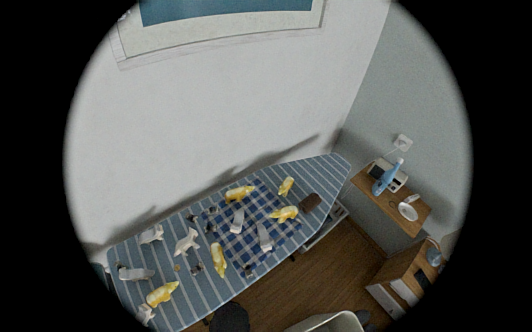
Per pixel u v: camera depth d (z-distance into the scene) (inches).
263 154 35.05
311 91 31.11
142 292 19.85
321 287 50.16
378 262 55.10
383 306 41.96
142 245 23.76
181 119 19.97
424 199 38.27
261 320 44.03
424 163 35.49
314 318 39.03
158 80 15.79
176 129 20.39
